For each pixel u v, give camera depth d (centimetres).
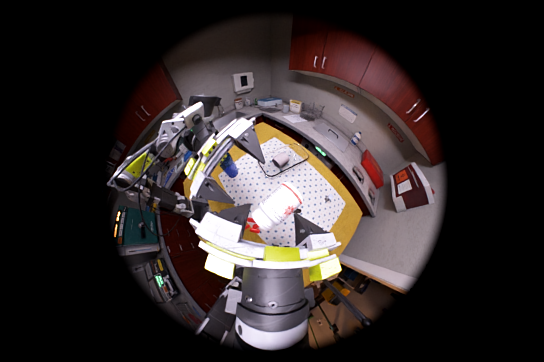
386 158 31.8
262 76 58.8
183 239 47.5
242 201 42.0
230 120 95.6
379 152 38.5
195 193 10.1
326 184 46.4
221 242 5.1
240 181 46.2
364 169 51.2
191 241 59.9
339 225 36.4
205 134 10.7
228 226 6.9
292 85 64.7
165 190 12.7
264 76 60.0
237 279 16.5
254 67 37.7
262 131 63.8
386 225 16.2
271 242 34.4
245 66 31.3
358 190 45.4
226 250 5.1
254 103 91.1
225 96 62.5
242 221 8.6
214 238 5.0
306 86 54.9
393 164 24.7
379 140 31.9
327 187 45.7
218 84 38.3
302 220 12.4
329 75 17.5
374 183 44.1
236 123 12.5
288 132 80.4
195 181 10.4
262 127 66.5
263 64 36.6
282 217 12.5
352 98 29.1
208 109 9.0
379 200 37.1
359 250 25.9
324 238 8.0
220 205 40.5
